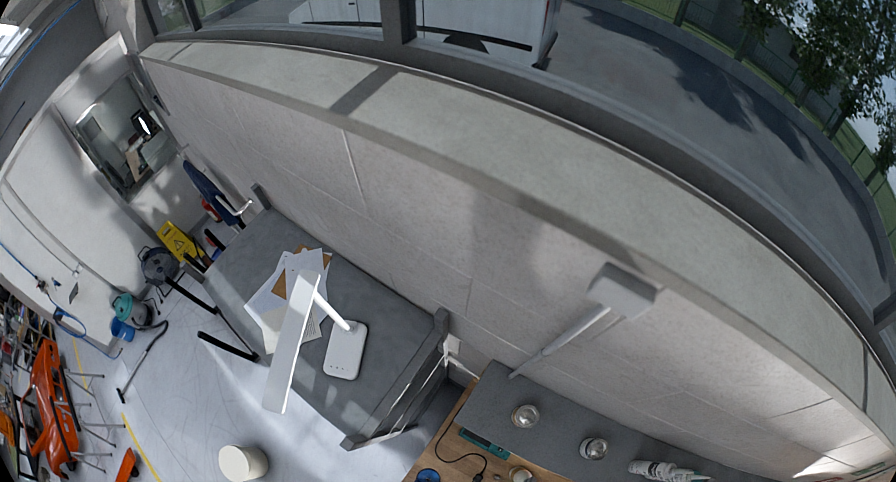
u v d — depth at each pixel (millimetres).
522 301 543
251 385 2146
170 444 1656
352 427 740
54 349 1471
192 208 2832
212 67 550
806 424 248
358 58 487
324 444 1947
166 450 1606
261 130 651
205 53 634
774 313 228
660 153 333
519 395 889
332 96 414
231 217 1637
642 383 523
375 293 969
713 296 247
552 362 701
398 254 717
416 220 539
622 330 428
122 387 1823
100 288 1824
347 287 978
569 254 375
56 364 1366
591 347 528
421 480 1169
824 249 231
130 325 2173
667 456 723
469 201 413
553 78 376
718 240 284
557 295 462
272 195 1059
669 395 496
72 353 1785
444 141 353
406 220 561
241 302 927
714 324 295
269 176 897
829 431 192
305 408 2096
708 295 250
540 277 452
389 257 770
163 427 1734
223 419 1932
